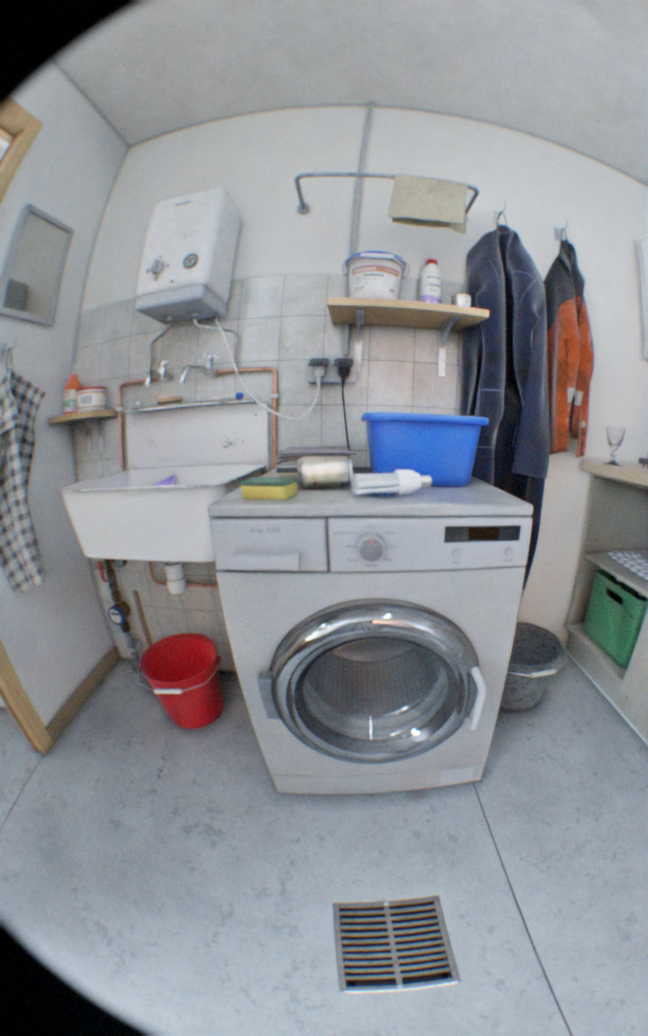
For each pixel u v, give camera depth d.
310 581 0.604
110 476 0.864
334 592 0.616
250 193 0.824
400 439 0.728
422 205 0.760
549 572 1.379
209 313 0.869
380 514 0.593
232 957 0.237
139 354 0.906
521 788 0.813
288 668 0.590
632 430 1.286
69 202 0.465
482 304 0.918
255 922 0.354
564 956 0.278
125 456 0.984
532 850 0.601
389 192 0.911
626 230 1.052
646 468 1.149
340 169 0.853
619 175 0.965
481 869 0.563
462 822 0.711
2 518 0.559
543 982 0.219
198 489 0.683
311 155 0.813
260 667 0.632
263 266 0.922
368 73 0.566
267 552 0.571
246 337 0.973
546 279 1.047
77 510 0.635
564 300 0.998
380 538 0.584
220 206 0.662
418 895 0.494
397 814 0.736
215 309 0.849
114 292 0.817
